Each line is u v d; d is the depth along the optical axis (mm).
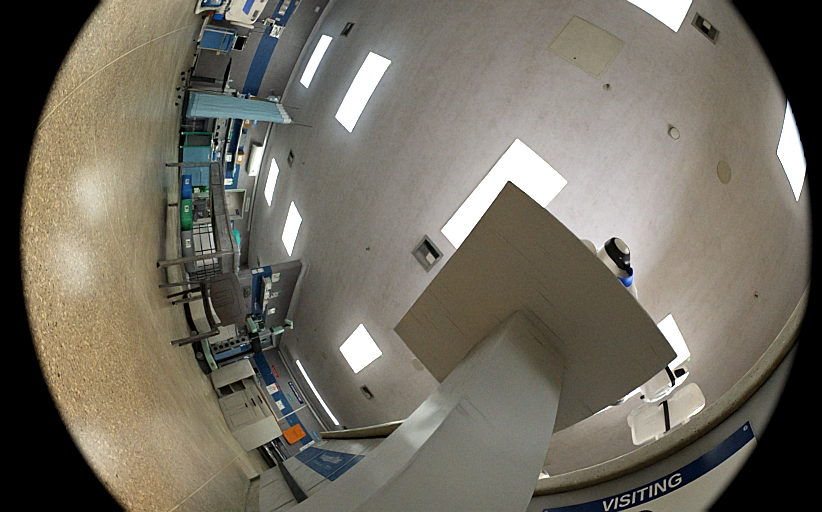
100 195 285
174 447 330
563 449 1706
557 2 1200
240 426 1987
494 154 1982
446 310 345
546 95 1583
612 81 1185
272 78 3947
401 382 3198
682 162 948
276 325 5609
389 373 3338
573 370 232
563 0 1153
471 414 129
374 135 2859
